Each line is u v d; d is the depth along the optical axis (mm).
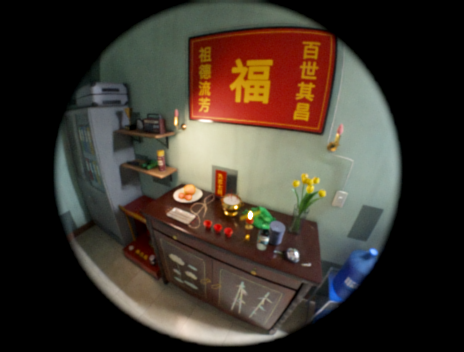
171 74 1179
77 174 1814
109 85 1225
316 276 698
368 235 959
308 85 827
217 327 1188
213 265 1018
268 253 836
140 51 1221
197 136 1282
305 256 816
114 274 1540
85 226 2051
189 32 996
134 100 1449
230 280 1003
